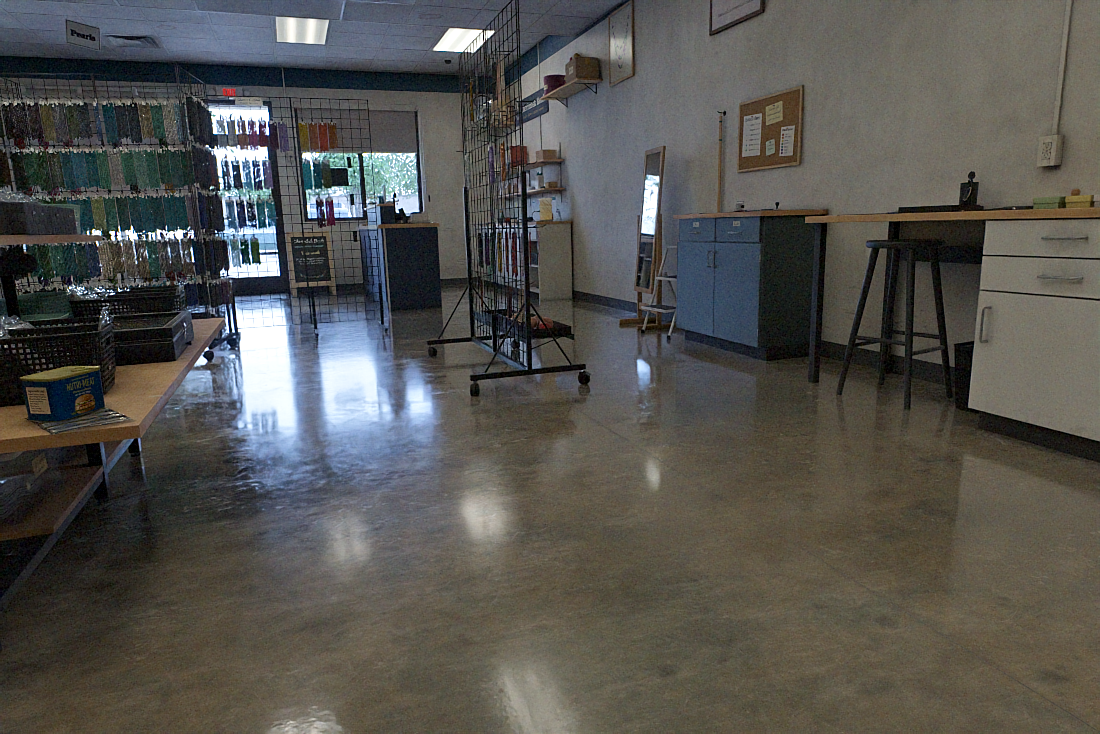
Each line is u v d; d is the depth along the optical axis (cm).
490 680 132.6
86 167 469.0
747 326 426.4
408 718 122.9
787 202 449.6
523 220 349.0
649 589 163.8
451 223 1046.1
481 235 434.9
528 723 120.8
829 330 424.7
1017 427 263.4
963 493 214.5
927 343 358.9
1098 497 208.5
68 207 260.2
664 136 586.5
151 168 475.8
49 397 132.6
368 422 313.7
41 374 137.0
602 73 686.5
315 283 938.3
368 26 755.6
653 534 192.6
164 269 490.0
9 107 453.6
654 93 595.4
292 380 407.9
